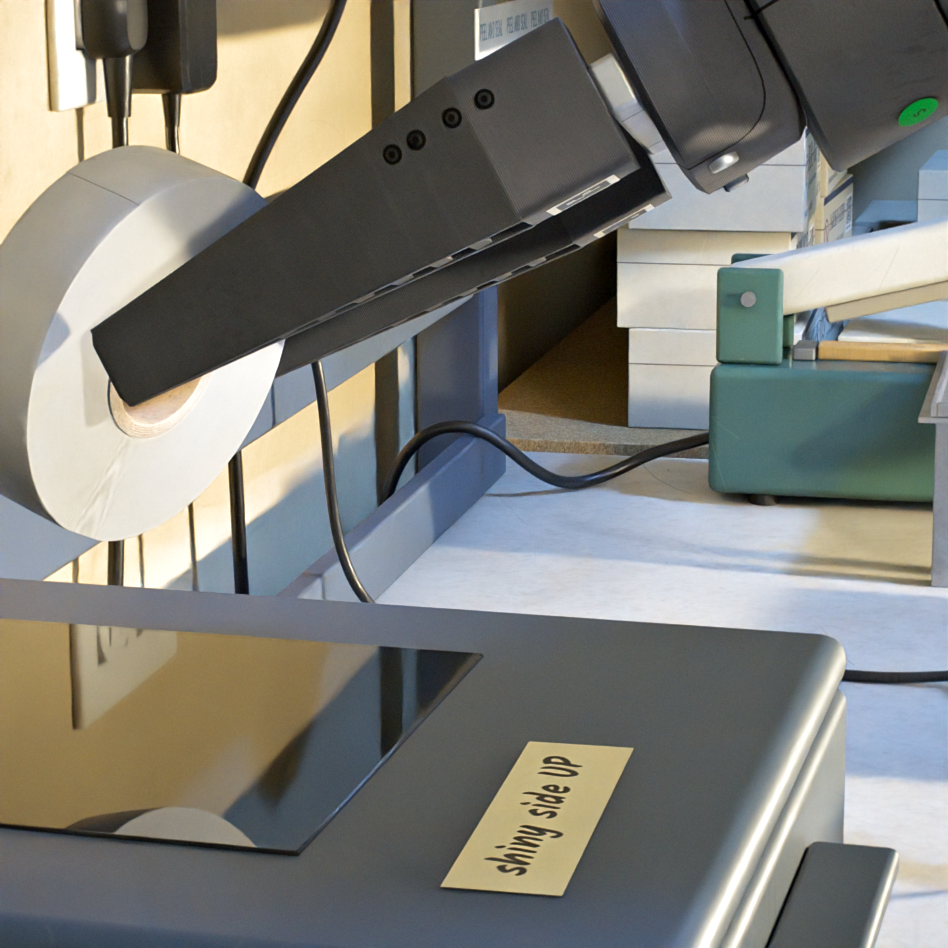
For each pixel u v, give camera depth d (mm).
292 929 409
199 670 544
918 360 1424
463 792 470
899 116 491
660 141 539
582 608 1231
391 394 1570
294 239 474
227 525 1278
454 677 538
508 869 432
